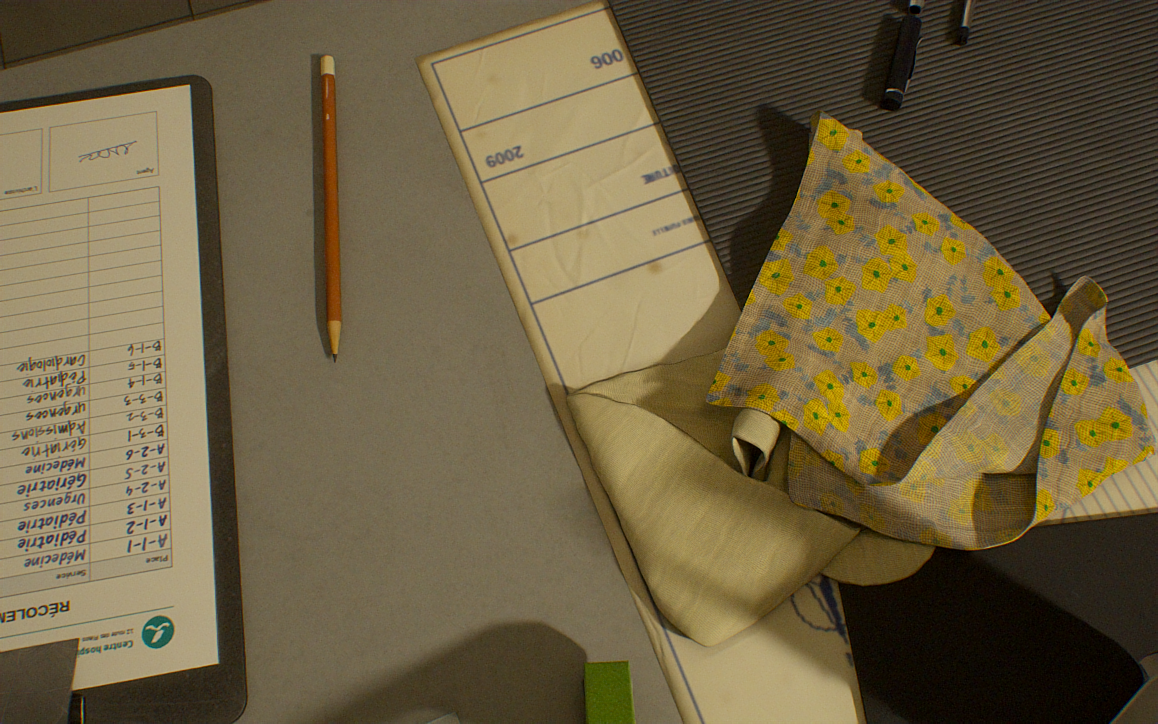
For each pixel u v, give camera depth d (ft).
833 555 1.459
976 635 1.447
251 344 1.636
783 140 1.758
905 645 1.443
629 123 1.788
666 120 1.775
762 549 1.457
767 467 1.517
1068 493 1.493
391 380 1.611
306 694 1.435
